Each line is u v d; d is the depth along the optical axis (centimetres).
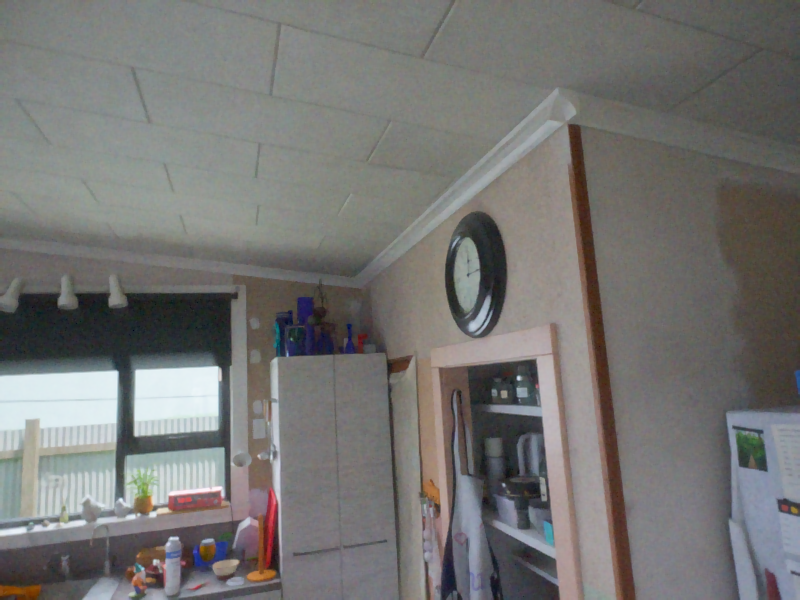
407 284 265.2
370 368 294.8
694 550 127.9
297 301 346.2
